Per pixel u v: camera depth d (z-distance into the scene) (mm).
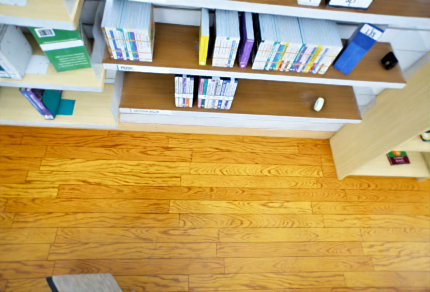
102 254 1368
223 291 1364
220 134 1741
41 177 1493
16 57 870
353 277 1470
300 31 843
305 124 1652
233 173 1642
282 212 1576
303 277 1439
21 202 1427
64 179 1504
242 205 1565
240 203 1569
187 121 1595
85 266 1337
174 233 1454
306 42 824
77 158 1563
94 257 1358
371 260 1521
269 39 810
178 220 1486
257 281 1403
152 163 1607
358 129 1522
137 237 1423
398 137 1238
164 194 1537
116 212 1463
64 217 1420
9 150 1535
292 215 1576
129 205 1487
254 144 1745
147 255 1392
